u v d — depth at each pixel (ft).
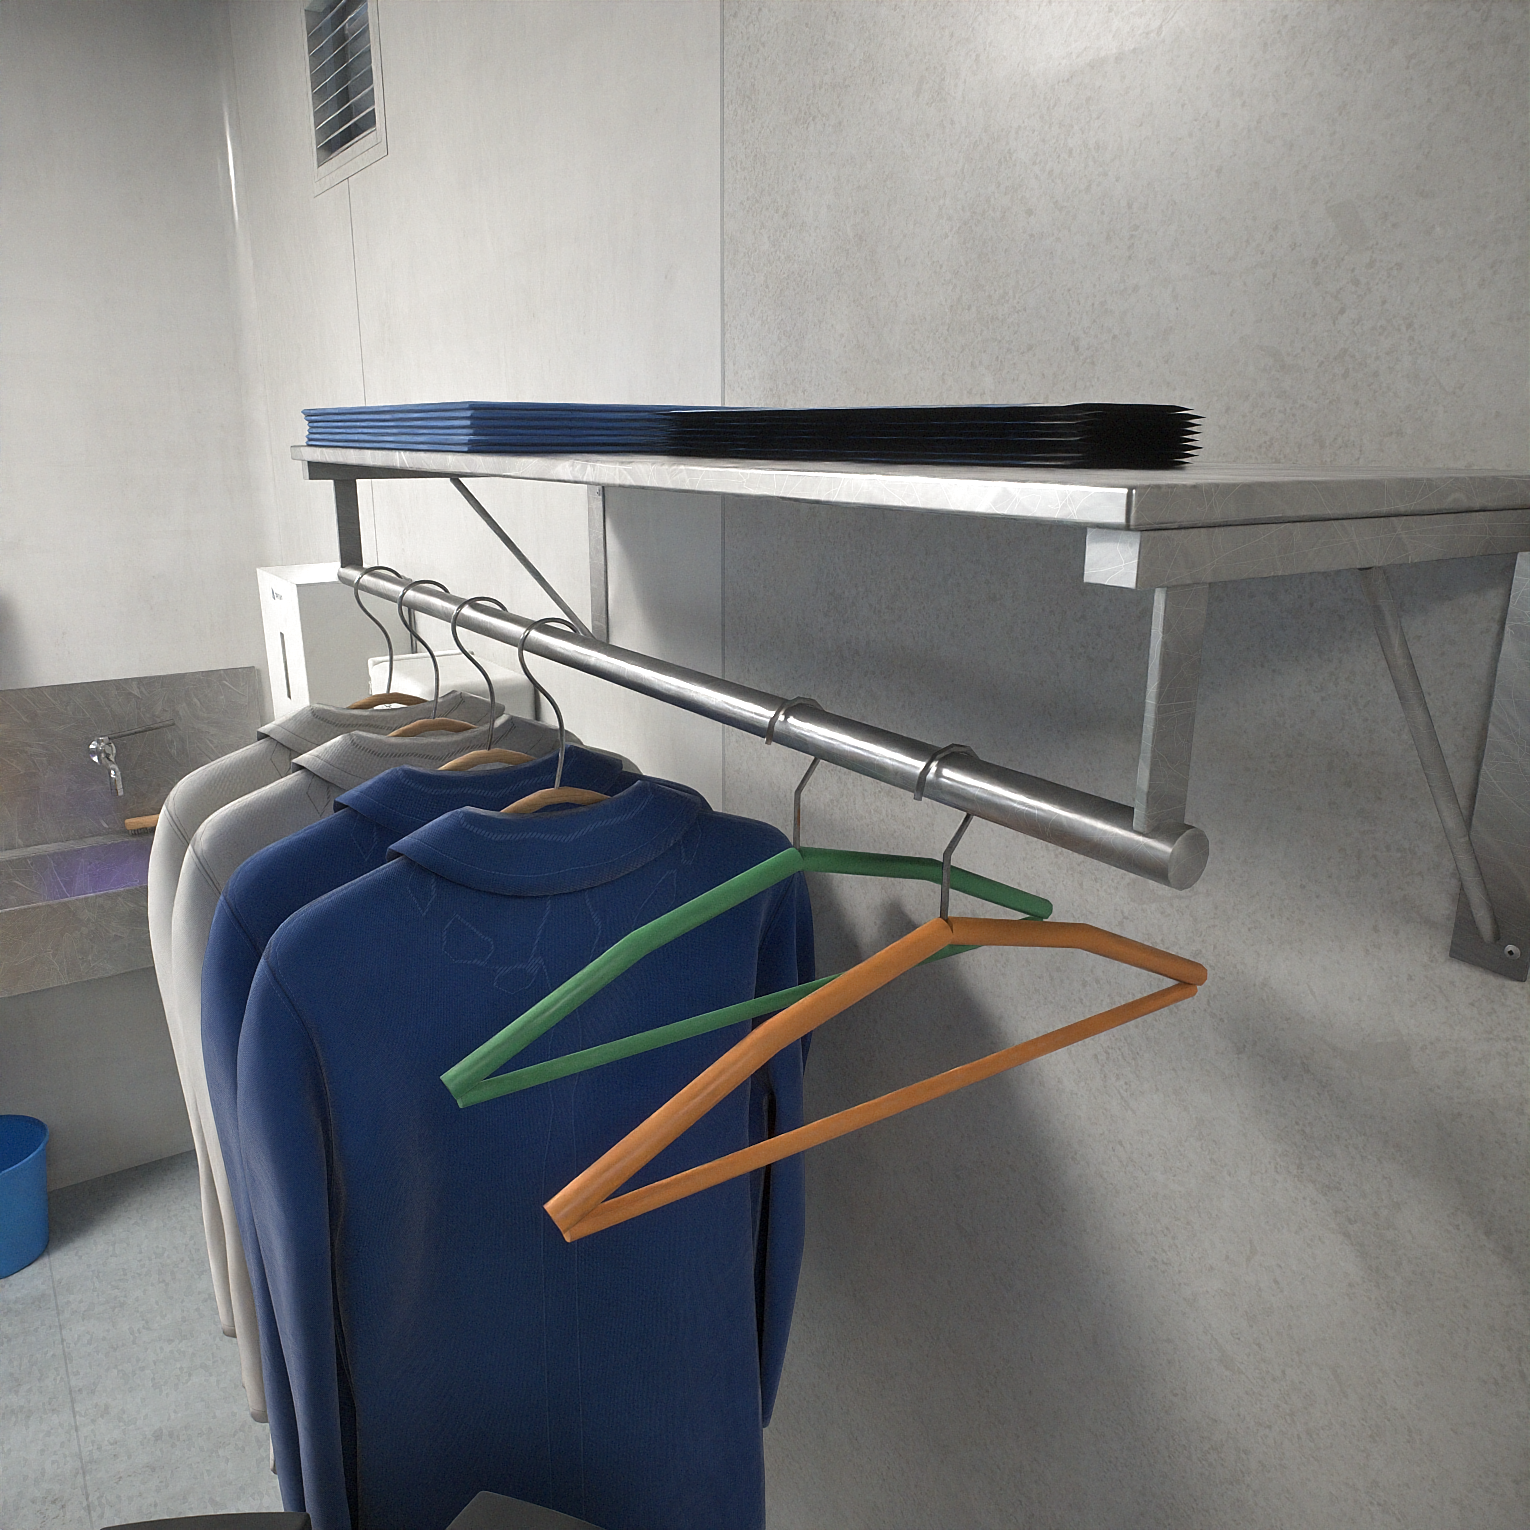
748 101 3.583
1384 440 2.171
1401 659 1.717
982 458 1.991
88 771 8.985
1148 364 2.561
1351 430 2.218
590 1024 3.234
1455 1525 2.362
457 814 2.890
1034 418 1.919
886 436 2.109
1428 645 2.159
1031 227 2.769
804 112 3.377
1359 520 1.529
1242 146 2.313
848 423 2.143
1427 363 2.090
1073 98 2.620
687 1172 1.692
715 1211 3.520
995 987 3.249
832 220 3.345
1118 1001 2.893
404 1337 3.072
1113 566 1.337
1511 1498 2.259
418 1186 3.015
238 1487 6.773
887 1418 3.999
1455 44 1.979
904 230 3.115
